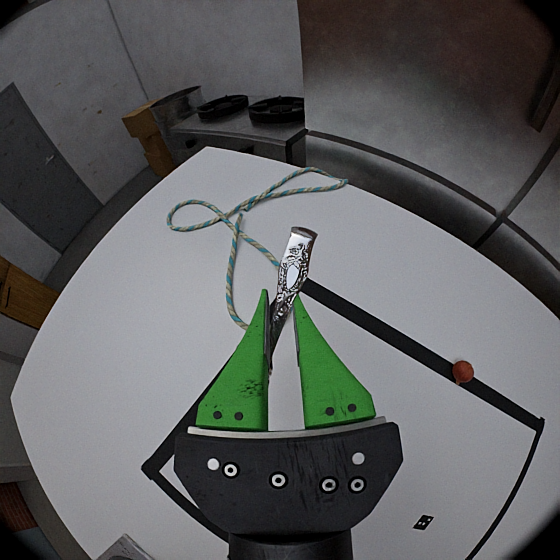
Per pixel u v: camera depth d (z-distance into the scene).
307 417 0.087
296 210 0.461
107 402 0.292
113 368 0.328
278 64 0.924
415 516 0.140
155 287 0.408
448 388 0.246
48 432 0.238
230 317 0.359
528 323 0.248
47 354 0.350
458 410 0.222
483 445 0.171
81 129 1.343
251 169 0.562
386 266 0.370
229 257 0.409
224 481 0.059
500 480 0.112
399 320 0.318
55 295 1.341
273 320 0.160
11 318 0.723
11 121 0.572
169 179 0.608
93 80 1.084
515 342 0.242
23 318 0.827
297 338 0.129
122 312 0.388
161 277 0.418
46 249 1.596
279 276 0.157
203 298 0.383
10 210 0.998
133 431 0.265
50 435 0.235
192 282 0.402
